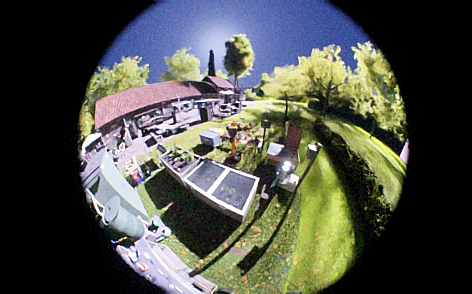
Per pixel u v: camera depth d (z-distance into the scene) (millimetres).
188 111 9236
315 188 2286
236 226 1575
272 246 1136
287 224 1526
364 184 1217
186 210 1764
